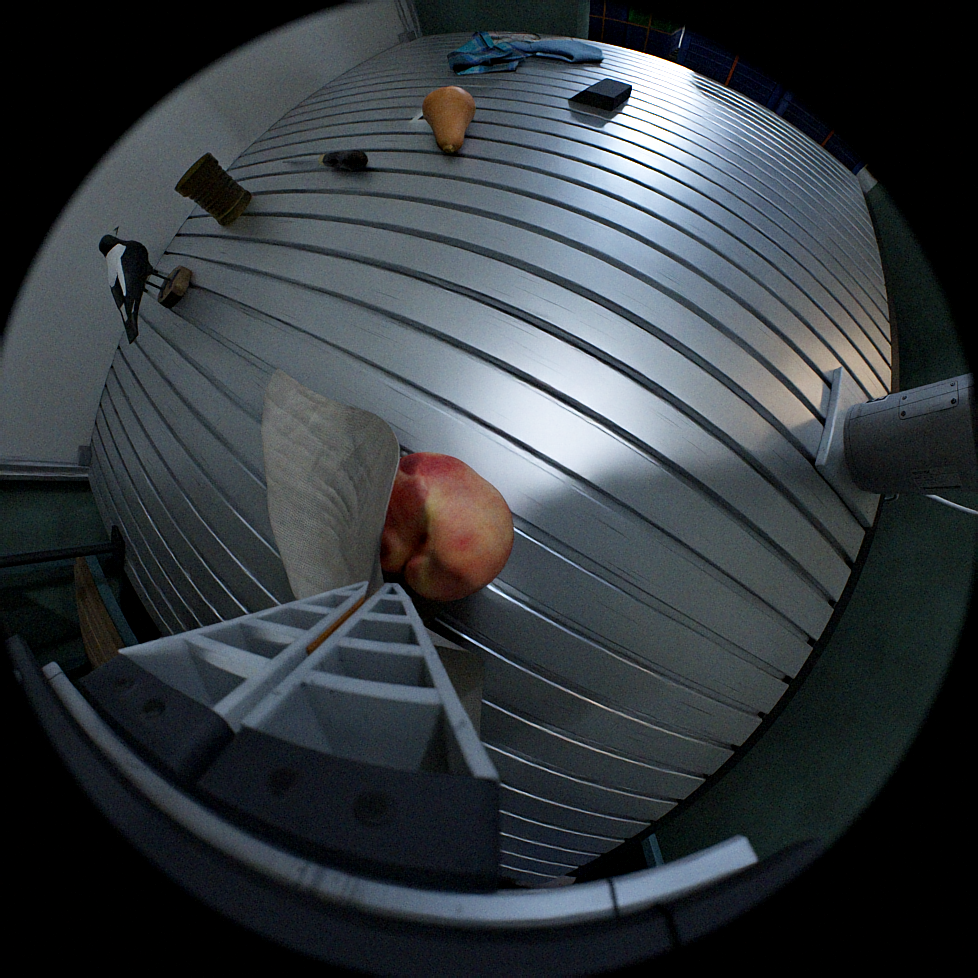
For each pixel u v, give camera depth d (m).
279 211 0.265
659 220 0.209
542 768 0.218
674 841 0.423
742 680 0.192
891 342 0.150
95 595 0.304
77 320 0.211
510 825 0.221
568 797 0.213
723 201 0.189
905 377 0.353
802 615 0.183
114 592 0.529
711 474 0.202
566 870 0.209
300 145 0.271
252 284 0.265
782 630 0.187
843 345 0.171
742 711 0.192
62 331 0.186
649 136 0.200
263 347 0.257
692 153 0.190
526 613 0.221
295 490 0.237
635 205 0.208
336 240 0.248
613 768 0.208
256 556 0.257
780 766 0.350
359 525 0.159
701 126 0.181
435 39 0.245
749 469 0.196
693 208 0.197
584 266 0.214
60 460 0.274
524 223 0.222
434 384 0.231
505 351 0.224
